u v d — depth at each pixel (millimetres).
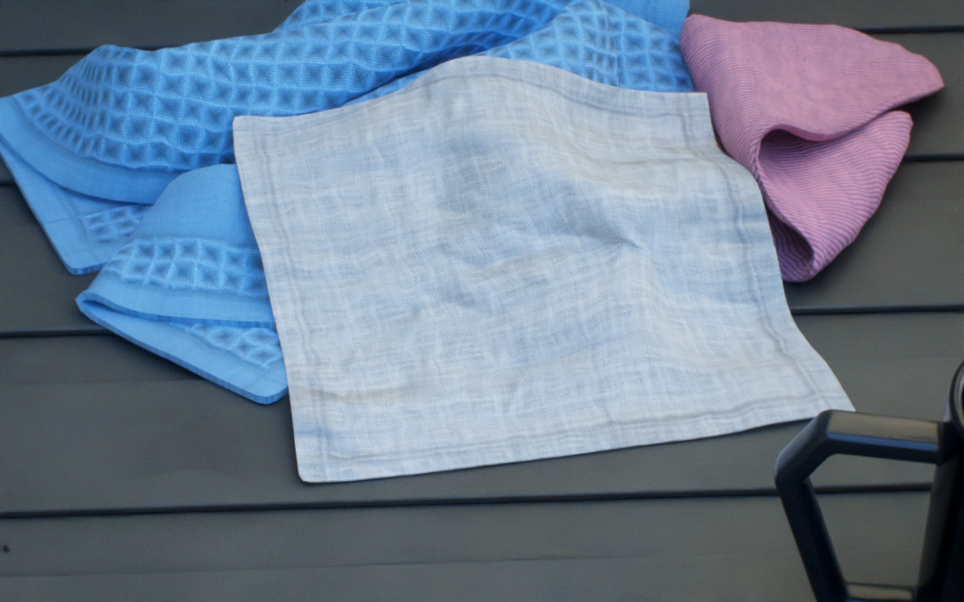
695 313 835
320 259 844
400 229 850
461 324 827
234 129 876
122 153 885
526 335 821
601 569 745
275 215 850
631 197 840
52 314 847
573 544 758
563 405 802
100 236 877
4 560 755
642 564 746
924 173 915
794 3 1007
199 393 812
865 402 806
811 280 858
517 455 784
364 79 890
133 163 885
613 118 889
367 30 889
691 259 842
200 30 994
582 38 897
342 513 770
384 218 852
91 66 908
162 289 843
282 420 801
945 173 915
